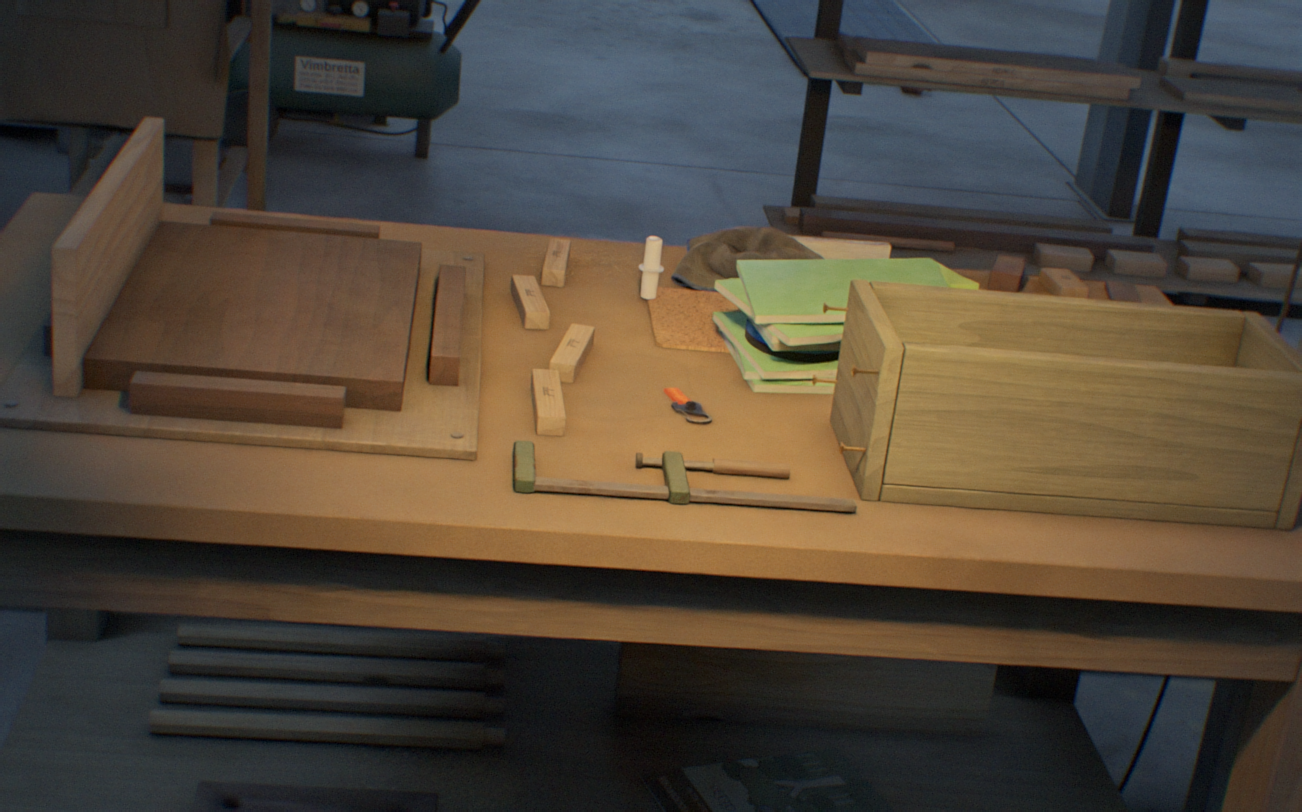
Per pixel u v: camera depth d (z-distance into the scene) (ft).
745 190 19.552
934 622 6.075
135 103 11.372
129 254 6.893
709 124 22.016
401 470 5.981
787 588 5.988
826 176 20.434
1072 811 8.174
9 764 7.627
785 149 21.326
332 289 7.011
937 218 14.963
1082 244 14.601
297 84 18.771
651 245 7.630
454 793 7.774
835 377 7.000
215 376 6.210
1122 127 19.824
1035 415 6.088
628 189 19.097
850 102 23.924
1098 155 20.515
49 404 6.049
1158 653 6.183
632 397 6.763
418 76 18.847
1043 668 8.997
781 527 5.906
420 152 19.281
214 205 11.843
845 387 6.511
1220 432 6.162
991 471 6.152
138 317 6.532
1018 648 6.135
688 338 7.348
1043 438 6.121
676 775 8.060
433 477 5.960
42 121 11.393
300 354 6.383
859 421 6.249
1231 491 6.247
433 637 8.723
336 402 6.086
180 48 11.287
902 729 8.618
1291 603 6.007
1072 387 6.061
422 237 8.194
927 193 20.248
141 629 8.711
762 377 6.919
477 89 22.337
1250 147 24.098
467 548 5.713
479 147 19.957
